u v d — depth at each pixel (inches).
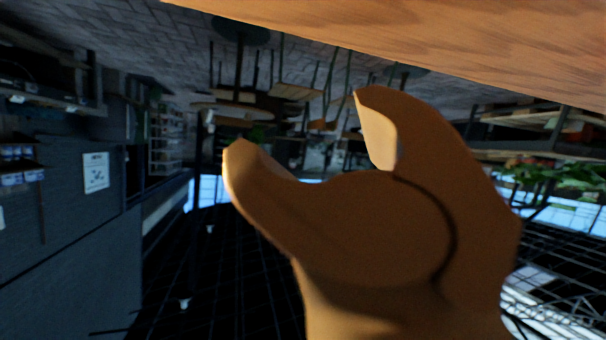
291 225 2.78
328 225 2.60
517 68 5.89
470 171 2.39
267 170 3.55
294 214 2.86
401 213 2.39
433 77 77.29
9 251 83.37
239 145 4.70
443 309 2.13
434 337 1.99
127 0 48.75
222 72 94.00
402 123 3.14
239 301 230.17
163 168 215.84
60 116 77.46
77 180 115.71
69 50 83.33
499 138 130.73
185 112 261.56
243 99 80.85
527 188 528.27
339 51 63.90
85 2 51.01
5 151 72.71
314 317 2.70
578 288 324.54
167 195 296.74
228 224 453.39
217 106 52.10
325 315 2.53
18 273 87.90
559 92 7.38
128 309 209.44
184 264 322.10
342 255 2.35
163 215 375.84
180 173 362.46
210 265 308.38
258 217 3.03
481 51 5.17
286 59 73.48
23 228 88.10
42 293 107.74
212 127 57.59
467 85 82.19
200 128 186.53
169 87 133.10
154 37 66.08
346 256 2.33
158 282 287.13
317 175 676.28
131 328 156.96
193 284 223.66
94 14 55.98
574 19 3.80
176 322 165.59
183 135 537.68
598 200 424.09
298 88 58.72
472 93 91.01
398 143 3.25
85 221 125.42
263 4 4.19
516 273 372.62
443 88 88.04
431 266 2.02
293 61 74.60
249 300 229.35
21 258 88.54
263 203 3.15
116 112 111.39
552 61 5.33
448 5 3.75
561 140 131.53
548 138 127.62
